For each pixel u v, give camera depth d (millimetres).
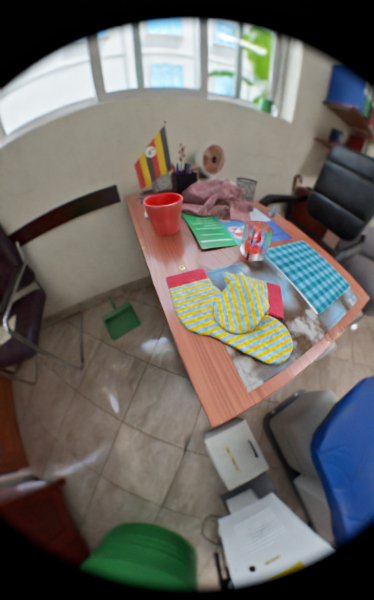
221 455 517
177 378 876
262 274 315
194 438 679
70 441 609
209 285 292
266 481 487
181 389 839
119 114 341
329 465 219
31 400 712
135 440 665
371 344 867
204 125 488
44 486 307
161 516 395
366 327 967
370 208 435
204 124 484
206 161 596
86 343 997
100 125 349
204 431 700
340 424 290
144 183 529
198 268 327
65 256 765
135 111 353
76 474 489
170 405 787
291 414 570
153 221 362
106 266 971
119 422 718
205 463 594
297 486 367
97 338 1021
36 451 509
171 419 741
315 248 386
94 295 1116
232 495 462
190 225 423
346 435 258
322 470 222
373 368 748
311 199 764
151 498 464
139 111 359
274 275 313
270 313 252
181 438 680
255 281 296
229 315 246
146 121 408
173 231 398
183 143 548
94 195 585
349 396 345
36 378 799
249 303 245
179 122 451
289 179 887
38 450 518
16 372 811
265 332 235
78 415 714
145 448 642
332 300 270
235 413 177
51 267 762
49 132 265
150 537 262
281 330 235
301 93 305
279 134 570
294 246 378
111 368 904
